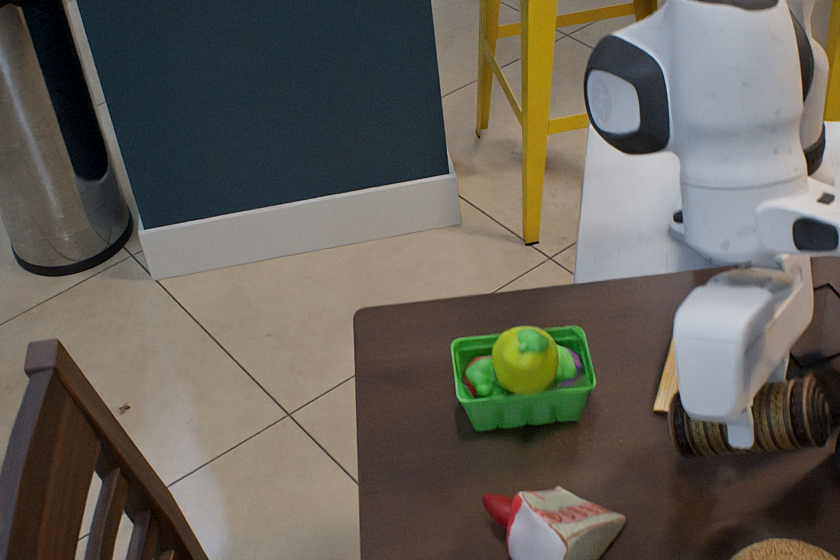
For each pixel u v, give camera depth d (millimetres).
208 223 2367
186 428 2125
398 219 2433
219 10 2093
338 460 2035
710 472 979
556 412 1025
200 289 2402
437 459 1022
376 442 1043
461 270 2361
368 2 2128
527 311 1144
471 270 2358
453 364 1030
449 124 2737
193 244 2393
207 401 2169
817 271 1142
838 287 1123
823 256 1157
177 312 2358
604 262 1292
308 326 2288
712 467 983
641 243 1308
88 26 2071
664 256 1289
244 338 2282
